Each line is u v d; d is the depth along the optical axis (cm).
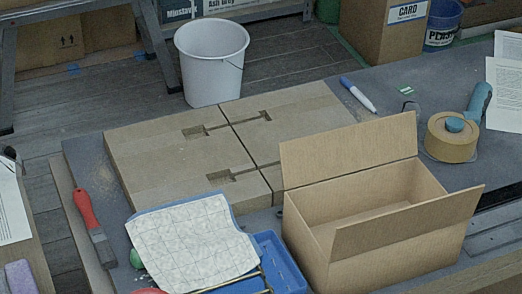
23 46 302.7
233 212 138.8
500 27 344.4
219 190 139.5
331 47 329.9
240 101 160.1
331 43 332.5
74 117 287.9
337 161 131.6
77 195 140.8
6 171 140.2
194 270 127.4
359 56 324.8
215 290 126.5
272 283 128.1
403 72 177.0
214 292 126.2
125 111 292.0
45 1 258.0
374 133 132.8
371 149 133.4
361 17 316.3
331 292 123.0
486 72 178.0
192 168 143.9
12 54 262.4
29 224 133.5
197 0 320.6
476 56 183.3
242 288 127.0
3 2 251.6
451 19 315.7
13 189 139.8
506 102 169.3
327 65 320.0
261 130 153.1
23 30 299.3
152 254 127.9
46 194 256.0
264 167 146.0
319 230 137.5
